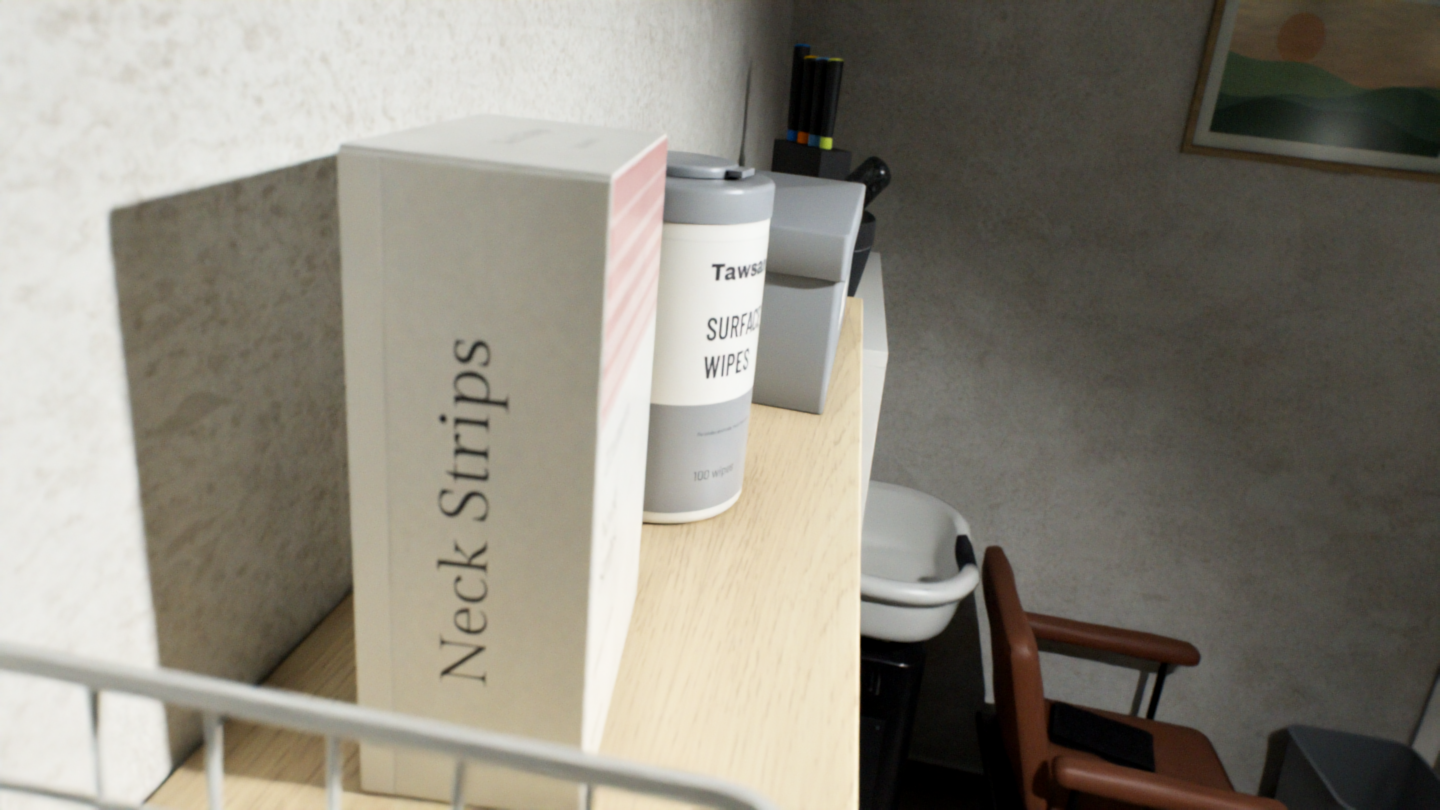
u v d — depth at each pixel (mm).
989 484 2504
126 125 244
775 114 2138
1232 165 2168
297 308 333
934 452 2505
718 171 444
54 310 229
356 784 297
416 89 401
